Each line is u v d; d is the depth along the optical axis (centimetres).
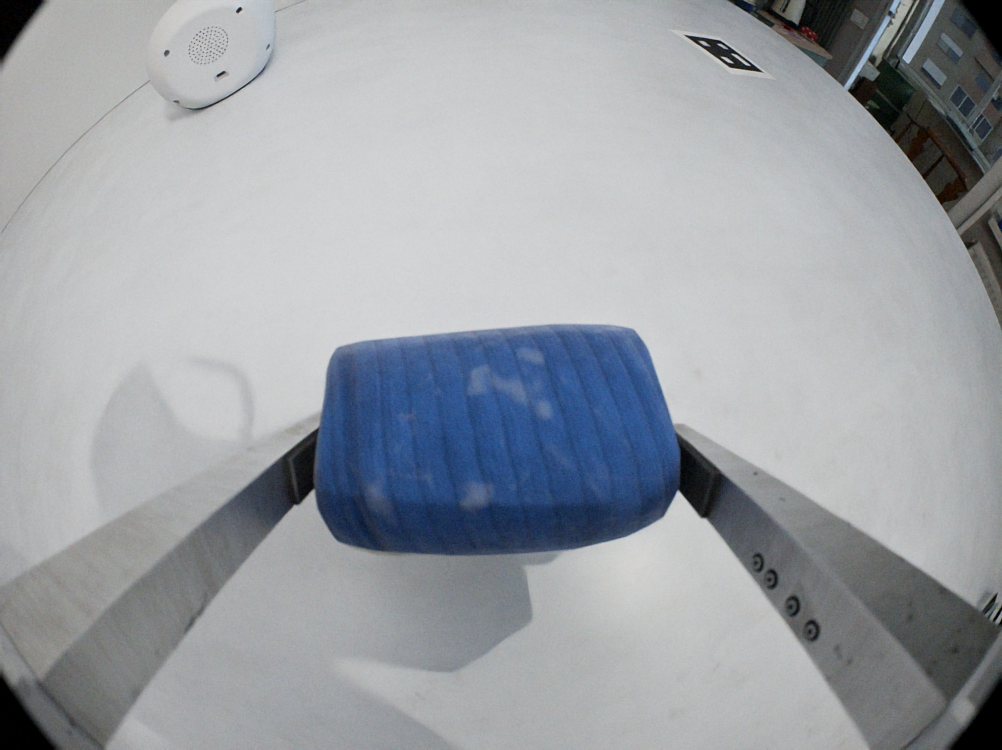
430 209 16.9
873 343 16.2
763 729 9.2
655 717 10.1
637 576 12.2
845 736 7.7
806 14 83.4
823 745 7.9
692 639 11.3
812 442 14.0
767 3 94.0
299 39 24.9
